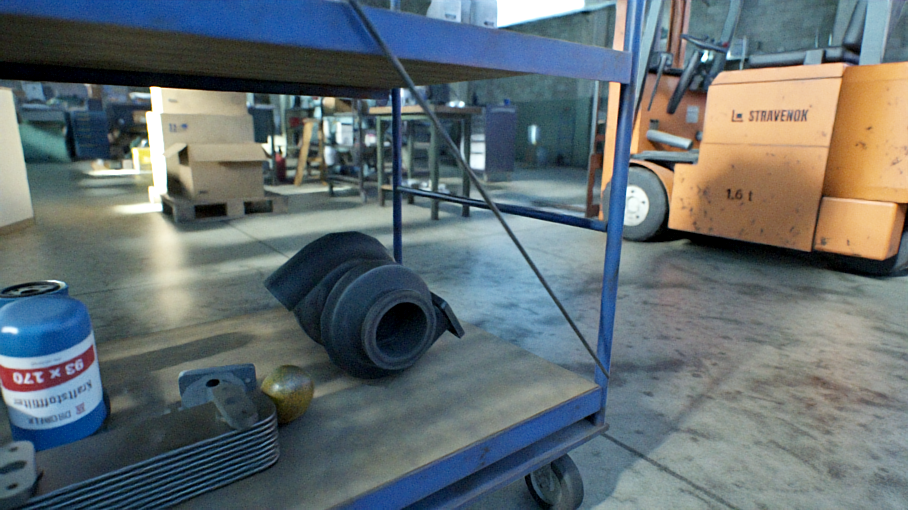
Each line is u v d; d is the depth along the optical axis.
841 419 1.236
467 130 3.902
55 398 0.594
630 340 1.688
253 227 3.485
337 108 4.982
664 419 1.224
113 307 1.913
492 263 2.641
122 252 2.741
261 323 1.111
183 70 0.922
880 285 2.364
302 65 0.819
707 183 2.787
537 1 10.827
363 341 0.785
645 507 0.934
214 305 1.952
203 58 0.754
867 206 2.245
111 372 0.879
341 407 0.781
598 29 9.331
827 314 1.966
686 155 2.961
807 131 2.387
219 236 3.181
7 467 0.510
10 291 0.782
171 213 3.988
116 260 2.577
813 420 1.230
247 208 4.296
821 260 2.823
